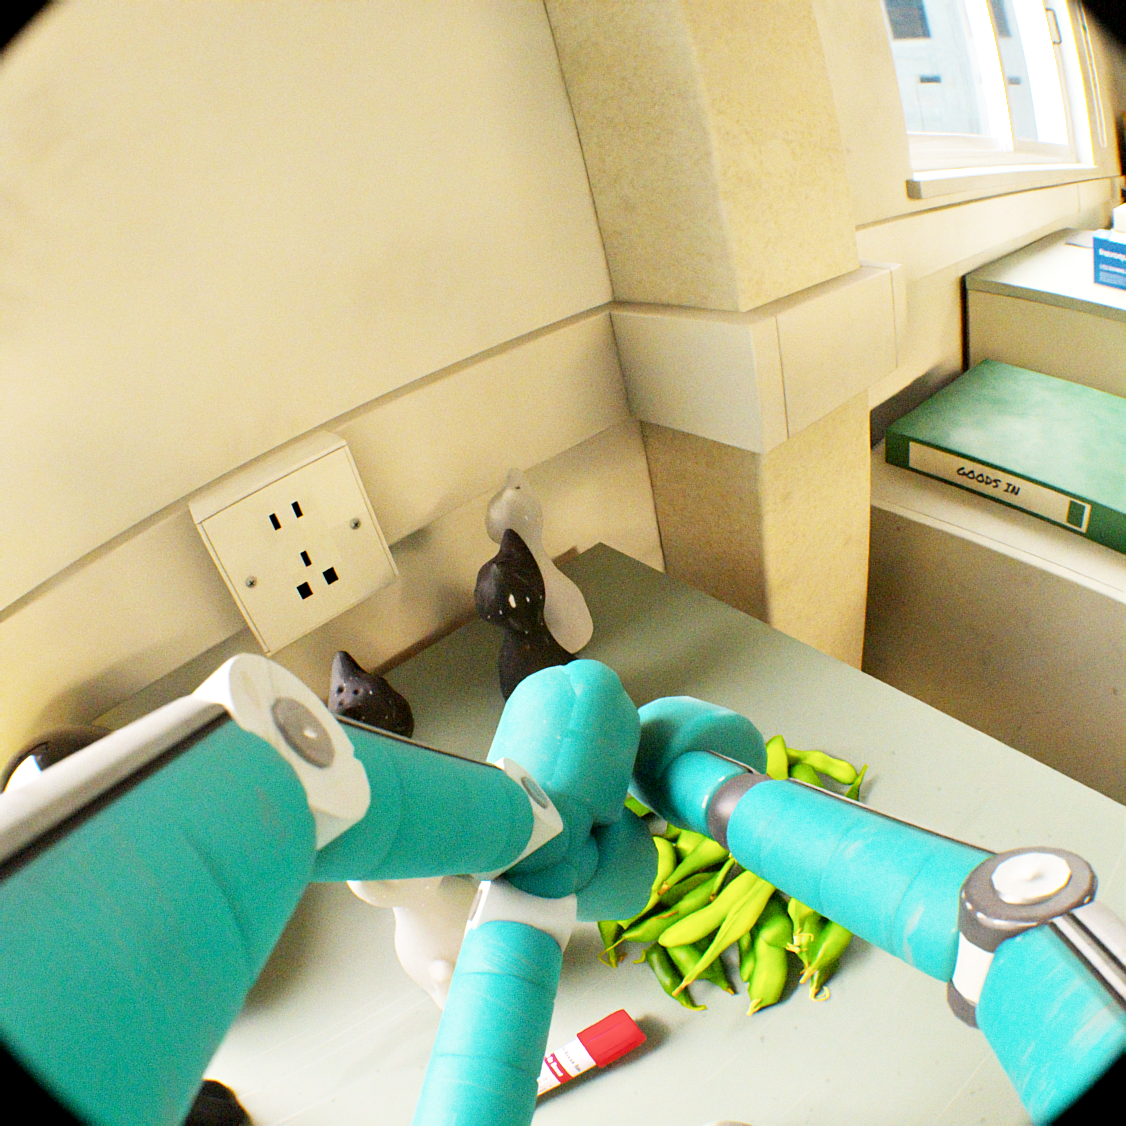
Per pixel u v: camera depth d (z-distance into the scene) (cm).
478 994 7.0
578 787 9.5
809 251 39.2
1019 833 22.3
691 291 39.6
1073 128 131.1
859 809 7.2
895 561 60.4
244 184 29.0
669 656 38.0
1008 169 84.2
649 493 54.4
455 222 37.2
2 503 26.1
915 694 65.6
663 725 11.6
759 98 32.5
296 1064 20.3
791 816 7.6
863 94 55.8
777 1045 18.5
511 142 37.2
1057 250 89.8
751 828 8.1
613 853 9.7
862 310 40.6
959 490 58.2
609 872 9.6
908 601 61.1
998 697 55.5
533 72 36.0
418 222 35.9
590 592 44.8
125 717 33.8
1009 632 51.7
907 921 5.2
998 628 52.6
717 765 10.0
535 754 9.8
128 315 27.8
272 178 29.8
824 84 35.4
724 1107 16.8
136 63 22.2
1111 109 152.3
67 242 24.2
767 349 35.7
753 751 11.4
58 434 27.3
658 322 39.9
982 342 81.7
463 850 6.3
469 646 42.8
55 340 25.6
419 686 40.5
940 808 24.9
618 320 42.8
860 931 5.9
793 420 39.1
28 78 18.6
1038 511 51.0
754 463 43.0
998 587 51.0
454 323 39.6
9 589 27.4
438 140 34.5
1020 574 48.4
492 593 29.0
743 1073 17.8
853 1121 14.8
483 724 36.6
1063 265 79.9
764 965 20.5
